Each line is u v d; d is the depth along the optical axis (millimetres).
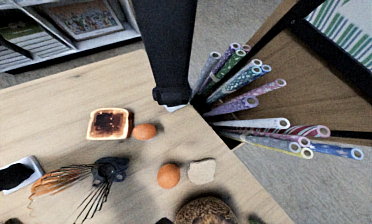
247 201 254
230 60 315
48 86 275
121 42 1155
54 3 803
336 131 310
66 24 908
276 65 326
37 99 264
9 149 230
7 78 963
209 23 1439
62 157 237
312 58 255
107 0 907
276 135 293
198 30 1382
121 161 232
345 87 243
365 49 187
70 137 249
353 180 1067
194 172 249
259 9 1642
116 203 226
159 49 92
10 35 748
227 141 748
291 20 233
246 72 295
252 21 1548
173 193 242
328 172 1061
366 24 173
